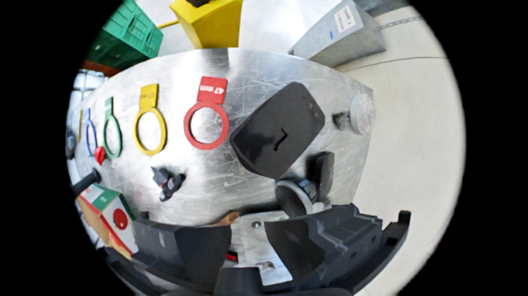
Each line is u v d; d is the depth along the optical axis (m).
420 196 0.136
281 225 0.056
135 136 0.107
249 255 0.196
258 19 0.803
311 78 0.159
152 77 0.102
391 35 0.158
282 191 0.158
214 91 0.128
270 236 0.073
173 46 0.675
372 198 0.373
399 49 0.159
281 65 0.145
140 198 0.128
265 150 0.132
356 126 0.187
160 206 0.143
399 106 0.254
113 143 0.094
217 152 0.151
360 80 0.428
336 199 0.239
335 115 0.176
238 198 0.174
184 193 0.150
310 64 0.154
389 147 0.318
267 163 0.136
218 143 0.143
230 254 0.188
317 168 0.171
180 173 0.132
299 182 0.164
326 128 0.184
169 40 0.636
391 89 0.274
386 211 0.279
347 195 0.251
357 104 0.174
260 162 0.134
